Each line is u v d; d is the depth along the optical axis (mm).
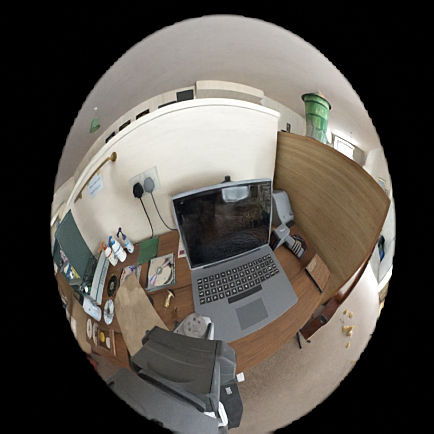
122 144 216
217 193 285
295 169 440
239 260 377
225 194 292
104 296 214
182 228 293
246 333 212
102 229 319
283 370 360
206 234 319
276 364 429
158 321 230
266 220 361
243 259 378
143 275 345
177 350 61
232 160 462
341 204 219
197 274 347
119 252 355
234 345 200
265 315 238
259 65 599
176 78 839
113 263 344
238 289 303
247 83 1333
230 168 482
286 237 387
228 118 343
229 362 60
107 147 167
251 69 770
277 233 372
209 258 353
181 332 114
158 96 1162
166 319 244
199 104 269
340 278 230
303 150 346
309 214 421
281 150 489
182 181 433
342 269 224
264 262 359
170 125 283
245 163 491
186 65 567
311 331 386
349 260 186
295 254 378
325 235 333
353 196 147
